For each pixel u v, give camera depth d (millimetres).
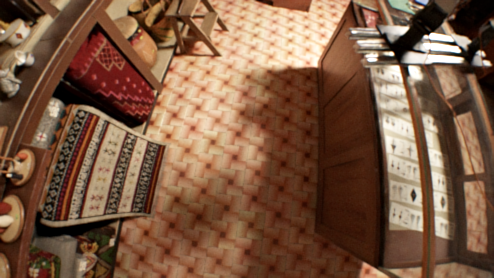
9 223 324
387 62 459
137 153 1096
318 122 1357
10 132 394
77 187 680
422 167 401
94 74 690
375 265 499
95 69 689
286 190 1199
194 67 1481
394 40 463
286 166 1248
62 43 506
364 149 692
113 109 973
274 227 1125
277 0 1677
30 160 394
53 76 523
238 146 1281
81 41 606
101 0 614
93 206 776
